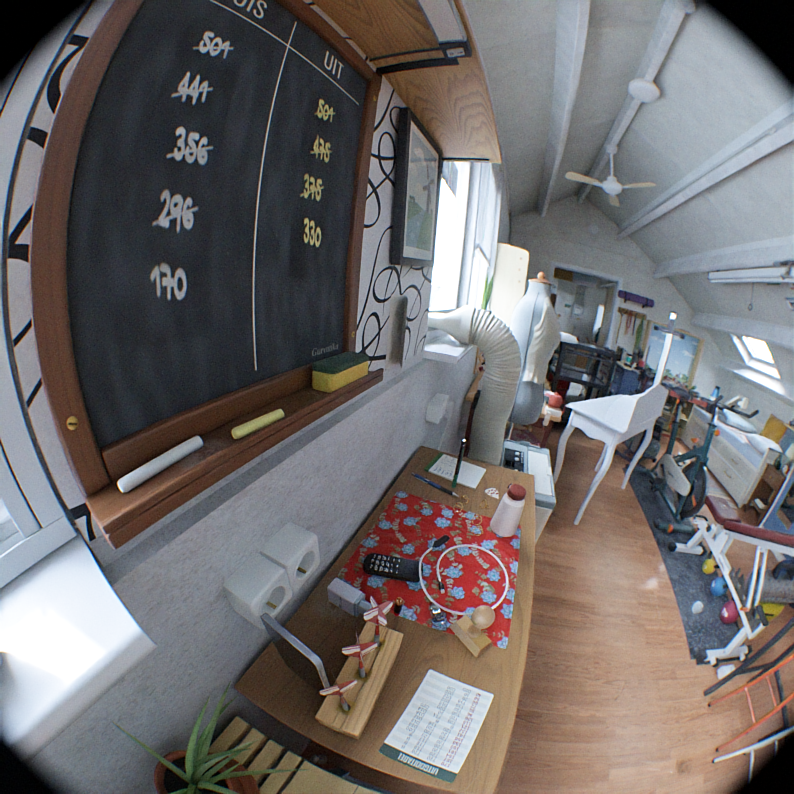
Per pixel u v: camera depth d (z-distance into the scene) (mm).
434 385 938
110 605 95
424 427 940
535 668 866
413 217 483
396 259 467
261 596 243
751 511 1556
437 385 981
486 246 1707
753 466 1571
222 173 154
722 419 2353
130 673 121
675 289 2848
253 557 283
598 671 782
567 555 1481
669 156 1098
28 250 59
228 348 220
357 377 356
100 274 105
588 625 1024
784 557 813
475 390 1864
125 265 119
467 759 182
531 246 3581
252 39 94
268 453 318
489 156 520
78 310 99
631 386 2952
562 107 1025
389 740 209
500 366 909
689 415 3014
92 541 129
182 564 194
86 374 113
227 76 105
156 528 187
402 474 755
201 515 217
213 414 212
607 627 988
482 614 316
